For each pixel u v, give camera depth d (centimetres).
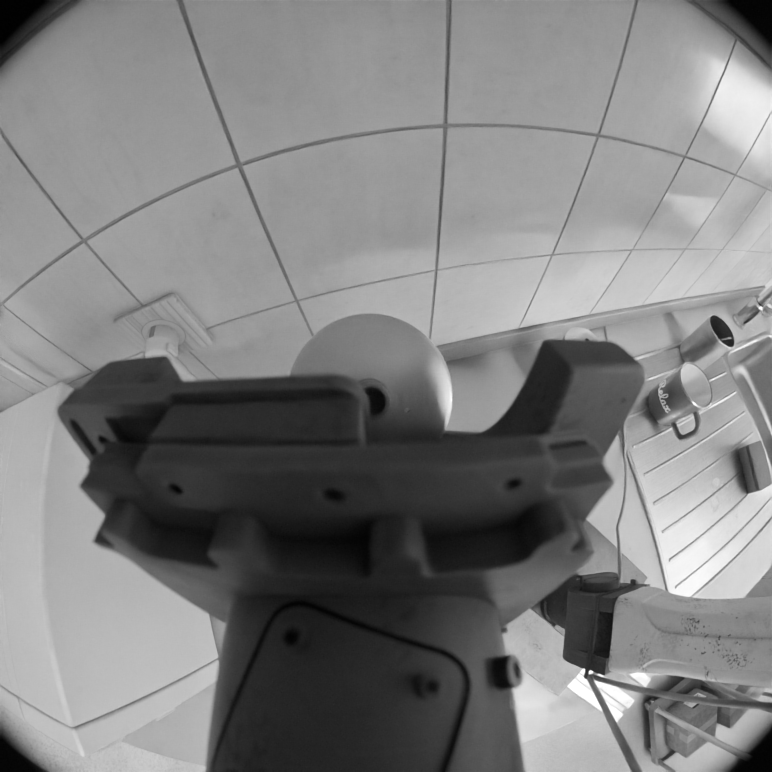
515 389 46.3
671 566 31.4
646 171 21.0
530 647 27.1
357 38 11.0
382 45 11.6
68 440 20.5
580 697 25.5
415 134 17.8
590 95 14.6
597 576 22.4
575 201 24.9
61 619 12.7
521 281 35.6
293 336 35.8
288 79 12.5
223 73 10.9
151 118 11.4
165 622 24.7
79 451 21.6
